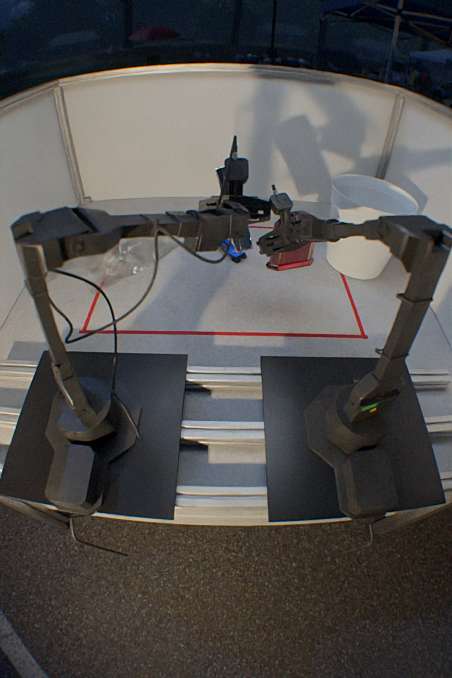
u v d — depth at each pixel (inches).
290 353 33.39
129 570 43.02
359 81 37.09
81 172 50.26
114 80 38.32
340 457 24.20
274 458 24.57
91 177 51.19
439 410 29.10
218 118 44.02
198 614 39.23
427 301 16.01
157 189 53.79
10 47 1261.38
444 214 34.04
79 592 39.86
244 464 26.05
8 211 33.88
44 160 40.02
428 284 15.24
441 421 26.63
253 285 39.87
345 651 34.71
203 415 28.84
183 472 25.50
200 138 46.66
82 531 46.33
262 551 45.75
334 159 48.57
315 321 36.31
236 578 43.00
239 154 48.82
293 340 34.49
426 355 33.55
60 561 42.68
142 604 39.73
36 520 46.53
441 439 27.09
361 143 45.81
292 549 45.87
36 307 15.40
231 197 23.78
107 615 38.05
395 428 25.69
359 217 33.98
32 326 35.12
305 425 26.37
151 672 32.80
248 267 42.11
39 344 33.45
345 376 29.49
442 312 36.05
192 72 38.16
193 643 36.25
